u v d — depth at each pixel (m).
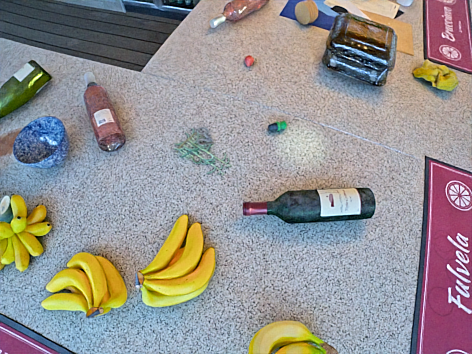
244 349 0.499
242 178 0.669
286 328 0.451
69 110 0.763
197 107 0.767
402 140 0.729
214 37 0.912
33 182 0.654
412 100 0.801
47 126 0.664
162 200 0.640
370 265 0.575
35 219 0.580
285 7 1.008
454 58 0.903
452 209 0.631
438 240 0.594
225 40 0.904
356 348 0.497
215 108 0.765
